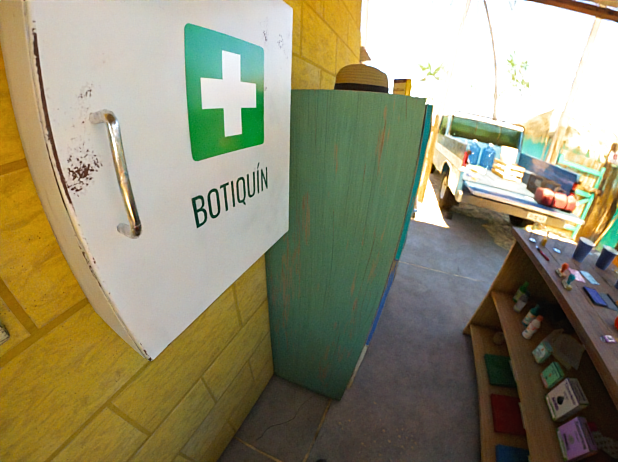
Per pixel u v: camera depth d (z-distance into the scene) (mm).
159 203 222
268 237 471
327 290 770
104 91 138
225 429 820
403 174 513
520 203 1996
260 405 1078
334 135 543
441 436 864
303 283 802
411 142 474
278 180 454
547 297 1065
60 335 244
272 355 1139
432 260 2322
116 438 333
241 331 793
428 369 1242
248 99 307
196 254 291
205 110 244
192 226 275
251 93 308
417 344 1423
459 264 2250
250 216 392
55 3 79
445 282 1997
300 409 1067
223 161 298
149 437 424
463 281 1998
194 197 266
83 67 115
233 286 691
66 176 131
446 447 808
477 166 3499
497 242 2681
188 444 581
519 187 2620
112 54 131
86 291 253
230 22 226
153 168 205
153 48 160
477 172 3122
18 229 183
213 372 667
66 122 119
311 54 781
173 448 511
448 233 2880
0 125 141
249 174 361
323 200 634
